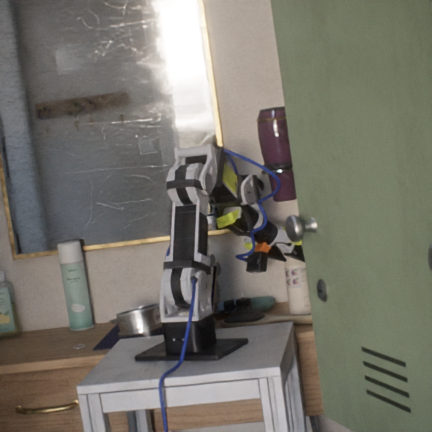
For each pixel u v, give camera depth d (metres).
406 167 1.062
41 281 2.770
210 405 2.420
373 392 1.211
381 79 1.079
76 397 2.443
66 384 2.442
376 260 1.154
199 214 2.183
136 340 2.344
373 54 1.085
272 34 2.651
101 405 2.018
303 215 1.314
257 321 2.466
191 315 2.023
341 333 1.267
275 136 2.545
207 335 2.148
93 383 2.023
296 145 1.299
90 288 2.762
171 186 2.185
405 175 1.066
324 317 1.305
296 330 2.390
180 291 2.129
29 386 2.449
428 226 1.040
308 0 1.202
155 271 2.743
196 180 2.178
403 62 1.032
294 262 2.518
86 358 2.412
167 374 2.006
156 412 2.432
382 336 1.169
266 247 2.472
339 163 1.199
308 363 2.391
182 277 2.129
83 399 2.020
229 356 2.093
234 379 1.979
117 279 2.753
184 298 2.134
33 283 2.772
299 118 1.278
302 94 1.259
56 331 2.731
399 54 1.037
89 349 2.477
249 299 2.550
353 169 1.170
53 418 2.454
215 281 2.482
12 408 2.459
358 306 1.213
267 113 2.551
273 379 1.970
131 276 2.749
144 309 2.477
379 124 1.098
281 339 2.175
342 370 1.280
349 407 1.278
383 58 1.067
